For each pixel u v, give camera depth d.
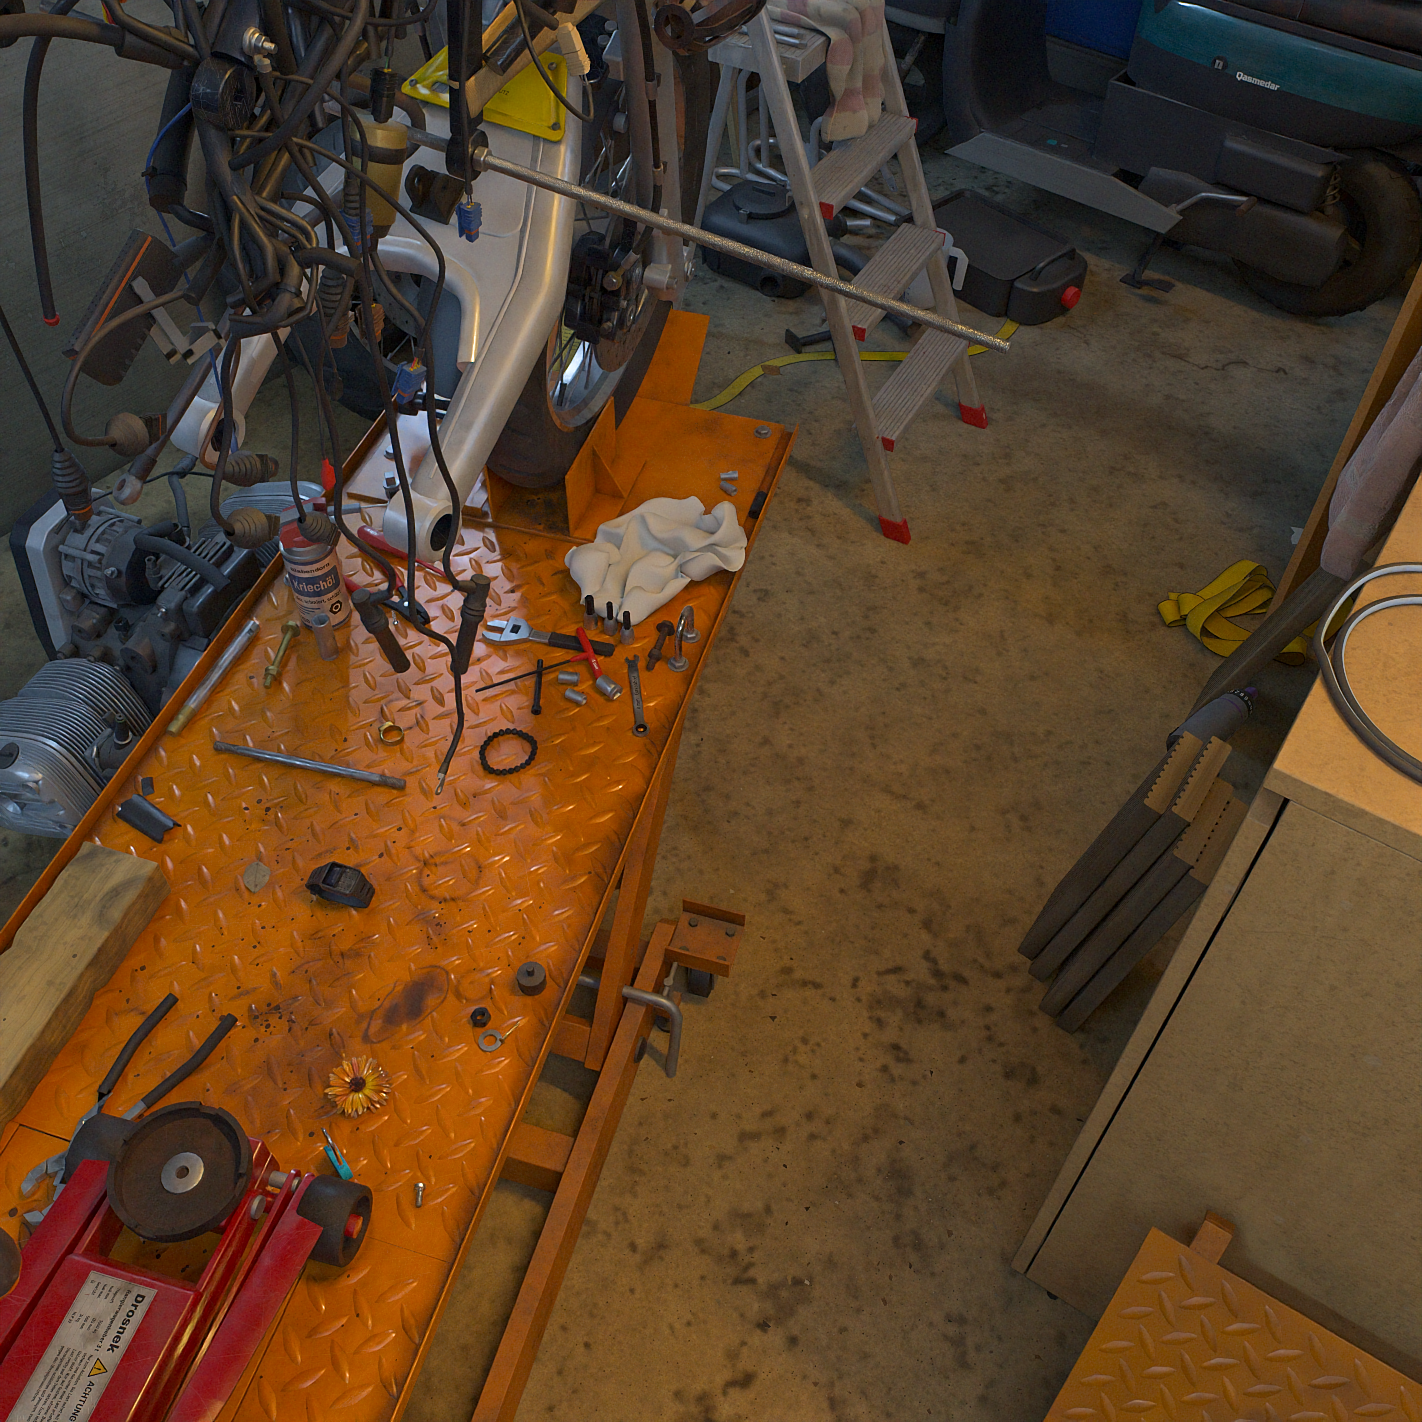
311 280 0.854
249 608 1.773
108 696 2.021
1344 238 2.946
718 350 3.114
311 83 0.859
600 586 1.757
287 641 1.714
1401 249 2.956
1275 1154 1.260
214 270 0.889
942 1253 1.780
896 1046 1.976
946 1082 1.939
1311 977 1.081
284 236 1.316
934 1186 1.839
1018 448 2.894
